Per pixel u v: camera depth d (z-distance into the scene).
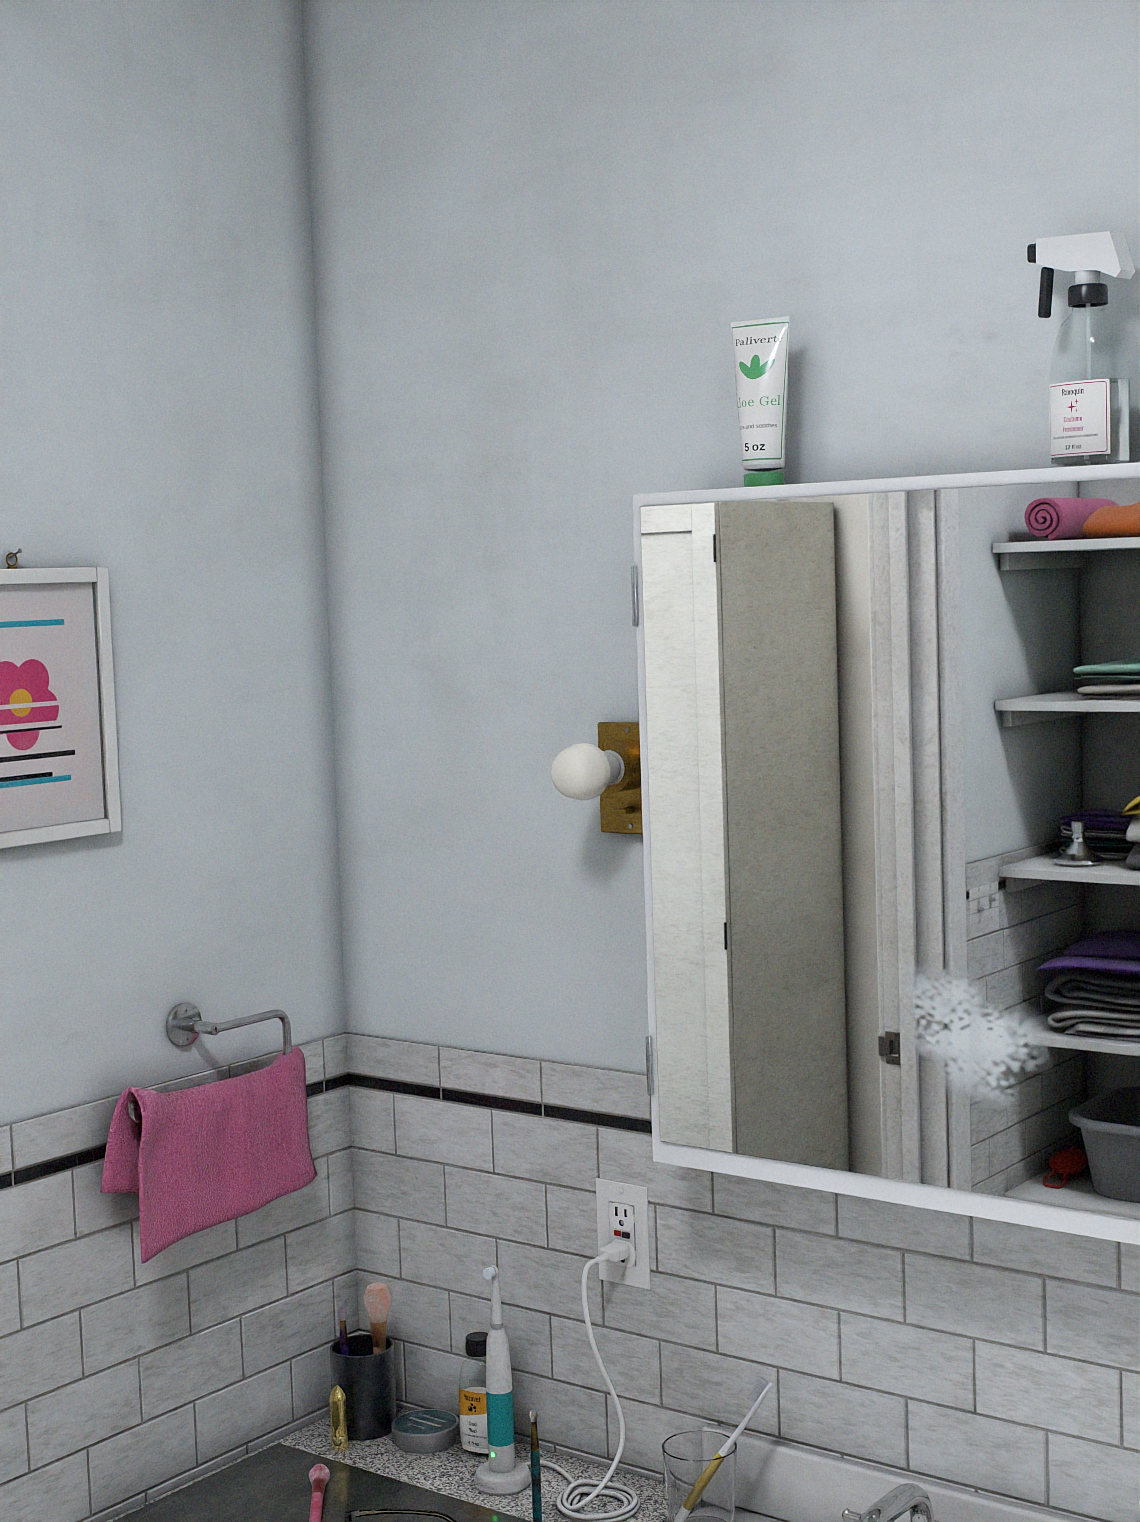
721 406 2.170
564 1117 2.373
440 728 2.441
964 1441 2.097
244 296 2.414
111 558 2.271
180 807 2.356
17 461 2.170
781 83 2.095
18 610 2.168
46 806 2.202
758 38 2.107
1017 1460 2.063
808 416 2.109
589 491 2.282
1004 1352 2.061
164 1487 2.356
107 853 2.276
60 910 2.228
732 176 2.139
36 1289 2.209
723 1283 2.259
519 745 2.371
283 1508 2.290
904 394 2.042
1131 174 1.887
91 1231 2.265
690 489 2.202
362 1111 2.565
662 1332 2.315
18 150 2.162
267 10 2.432
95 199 2.242
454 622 2.414
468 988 2.449
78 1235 2.252
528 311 2.311
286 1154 2.402
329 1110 2.550
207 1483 2.361
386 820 2.505
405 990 2.510
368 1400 2.465
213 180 2.373
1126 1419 1.989
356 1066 2.562
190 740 2.366
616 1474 2.353
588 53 2.233
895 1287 2.130
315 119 2.477
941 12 1.985
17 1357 2.192
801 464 2.119
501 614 2.371
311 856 2.521
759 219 2.124
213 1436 2.413
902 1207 2.117
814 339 2.097
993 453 1.991
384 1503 2.294
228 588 2.406
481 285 2.348
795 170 2.094
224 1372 2.424
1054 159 1.930
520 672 2.361
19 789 2.174
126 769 2.294
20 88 2.162
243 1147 2.348
